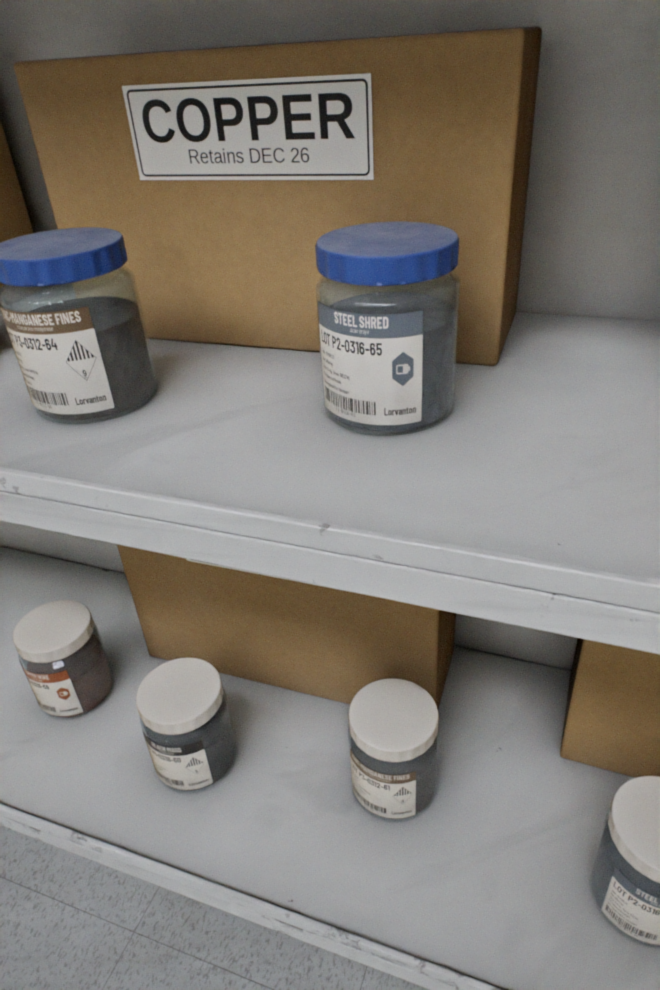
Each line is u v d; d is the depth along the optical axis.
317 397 0.393
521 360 0.420
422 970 0.451
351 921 0.484
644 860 0.420
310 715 0.634
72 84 0.403
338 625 0.585
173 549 0.306
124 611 0.766
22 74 0.410
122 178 0.425
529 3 0.396
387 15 0.423
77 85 0.403
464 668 0.670
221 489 0.317
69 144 0.425
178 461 0.341
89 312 0.348
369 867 0.515
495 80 0.333
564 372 0.402
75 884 0.962
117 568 0.826
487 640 0.680
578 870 0.505
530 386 0.389
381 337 0.318
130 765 0.601
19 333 0.354
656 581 0.231
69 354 0.355
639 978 0.446
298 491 0.312
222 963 0.869
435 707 0.524
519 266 0.459
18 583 0.818
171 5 0.463
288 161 0.386
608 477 0.307
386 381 0.330
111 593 0.793
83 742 0.623
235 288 0.441
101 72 0.394
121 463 0.342
